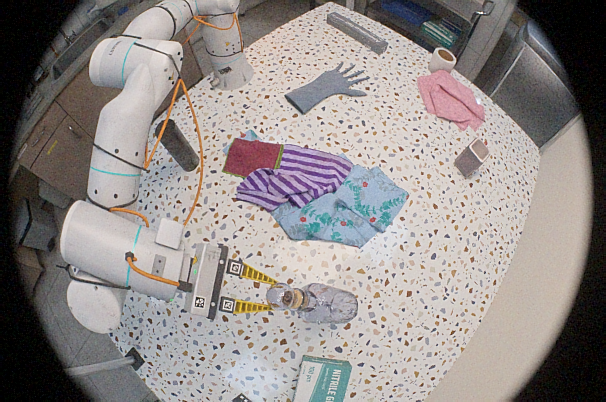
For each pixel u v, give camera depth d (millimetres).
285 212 742
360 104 871
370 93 889
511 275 618
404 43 1005
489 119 866
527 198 746
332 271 689
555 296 351
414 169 786
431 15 1412
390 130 835
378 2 1527
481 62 1565
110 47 317
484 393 355
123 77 347
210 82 921
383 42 927
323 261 698
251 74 913
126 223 312
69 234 242
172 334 623
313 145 815
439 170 785
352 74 906
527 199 745
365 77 905
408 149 810
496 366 396
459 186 766
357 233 716
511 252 682
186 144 696
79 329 1230
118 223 300
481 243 699
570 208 450
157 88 372
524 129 1420
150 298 657
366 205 742
